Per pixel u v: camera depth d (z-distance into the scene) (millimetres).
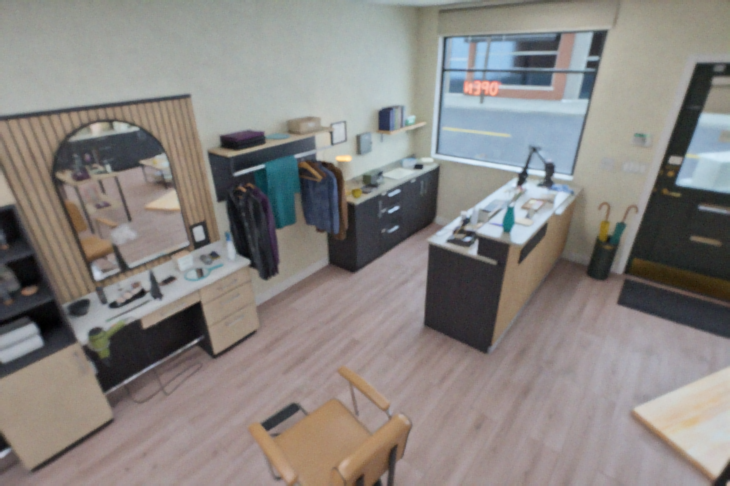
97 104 2393
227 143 3005
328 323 3656
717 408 2645
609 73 3677
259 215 2998
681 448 2402
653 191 3808
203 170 3063
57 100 2265
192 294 2868
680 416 2599
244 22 3005
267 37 3193
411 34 4651
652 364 3076
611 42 3584
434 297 3377
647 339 3330
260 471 2398
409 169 4974
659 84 3474
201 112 2945
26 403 2243
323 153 4076
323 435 2093
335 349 3340
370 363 3181
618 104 3720
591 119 3907
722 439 2443
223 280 3049
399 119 4630
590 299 3862
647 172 3768
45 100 2223
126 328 2575
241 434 2633
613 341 3321
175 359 3293
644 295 3883
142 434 2656
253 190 3094
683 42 3276
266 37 3186
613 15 3489
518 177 4202
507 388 2909
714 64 3219
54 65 2210
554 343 3322
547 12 3801
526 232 2806
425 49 4765
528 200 3317
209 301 3015
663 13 3290
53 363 2293
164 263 3029
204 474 2392
